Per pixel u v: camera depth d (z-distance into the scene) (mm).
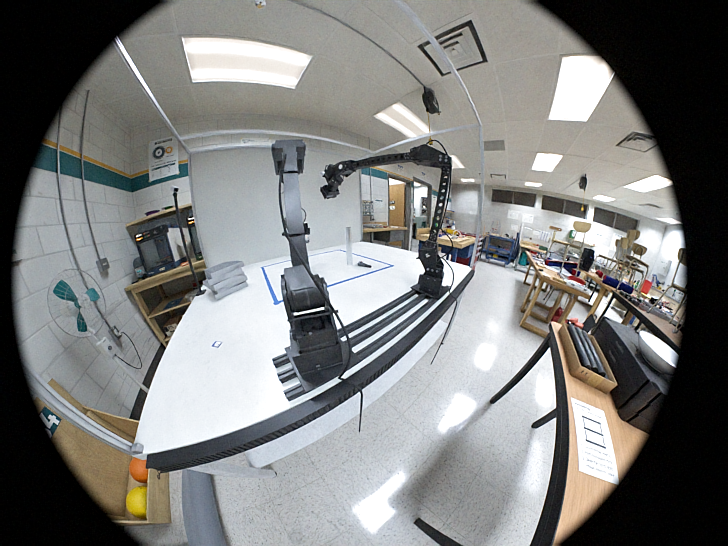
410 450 497
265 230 1166
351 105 1306
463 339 1221
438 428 578
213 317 471
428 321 444
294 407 222
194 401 175
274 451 388
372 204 2734
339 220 1578
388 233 2743
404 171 3152
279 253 1314
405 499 257
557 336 267
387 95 1065
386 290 651
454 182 4752
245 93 734
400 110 1342
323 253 1339
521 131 817
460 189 4855
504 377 729
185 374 226
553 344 264
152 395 135
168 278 907
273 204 1127
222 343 354
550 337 327
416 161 423
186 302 1102
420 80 722
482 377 806
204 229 843
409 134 2001
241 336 392
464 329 1345
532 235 3054
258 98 883
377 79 810
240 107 922
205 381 229
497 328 1242
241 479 289
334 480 379
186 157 896
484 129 1204
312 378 261
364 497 293
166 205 960
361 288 679
